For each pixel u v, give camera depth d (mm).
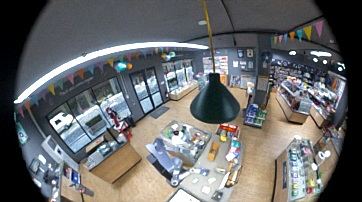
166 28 1296
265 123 2230
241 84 5012
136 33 1145
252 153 1577
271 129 1912
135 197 1066
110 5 301
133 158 1815
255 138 1921
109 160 1286
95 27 457
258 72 1791
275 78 3467
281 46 1874
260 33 1126
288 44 1248
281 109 2438
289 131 1451
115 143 1614
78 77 1585
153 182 1461
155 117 4008
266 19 590
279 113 2310
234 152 1065
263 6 345
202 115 355
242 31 1347
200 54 6530
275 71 3298
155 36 1611
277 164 915
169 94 5332
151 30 1224
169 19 959
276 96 3130
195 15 910
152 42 2031
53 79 549
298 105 1325
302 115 1204
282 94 2441
